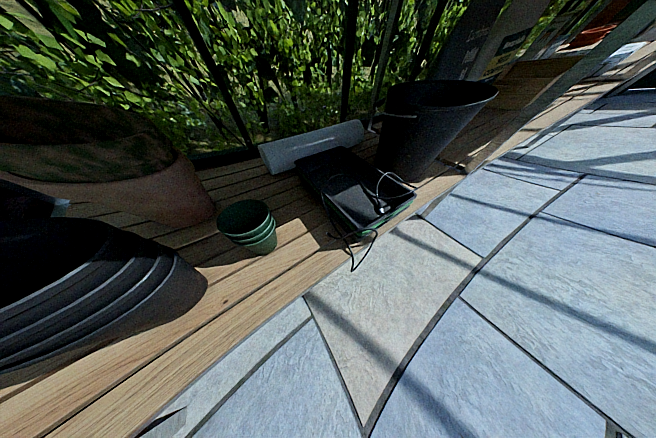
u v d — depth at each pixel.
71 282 0.177
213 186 0.551
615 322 0.651
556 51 1.826
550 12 3.082
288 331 0.548
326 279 0.662
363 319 0.577
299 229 0.445
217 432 0.447
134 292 0.214
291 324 0.560
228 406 0.465
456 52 0.660
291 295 0.334
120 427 0.252
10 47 0.890
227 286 0.343
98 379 0.277
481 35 0.686
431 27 0.909
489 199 1.024
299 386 0.479
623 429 0.518
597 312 0.663
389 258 0.735
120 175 0.302
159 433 0.410
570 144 1.417
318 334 0.545
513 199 1.025
